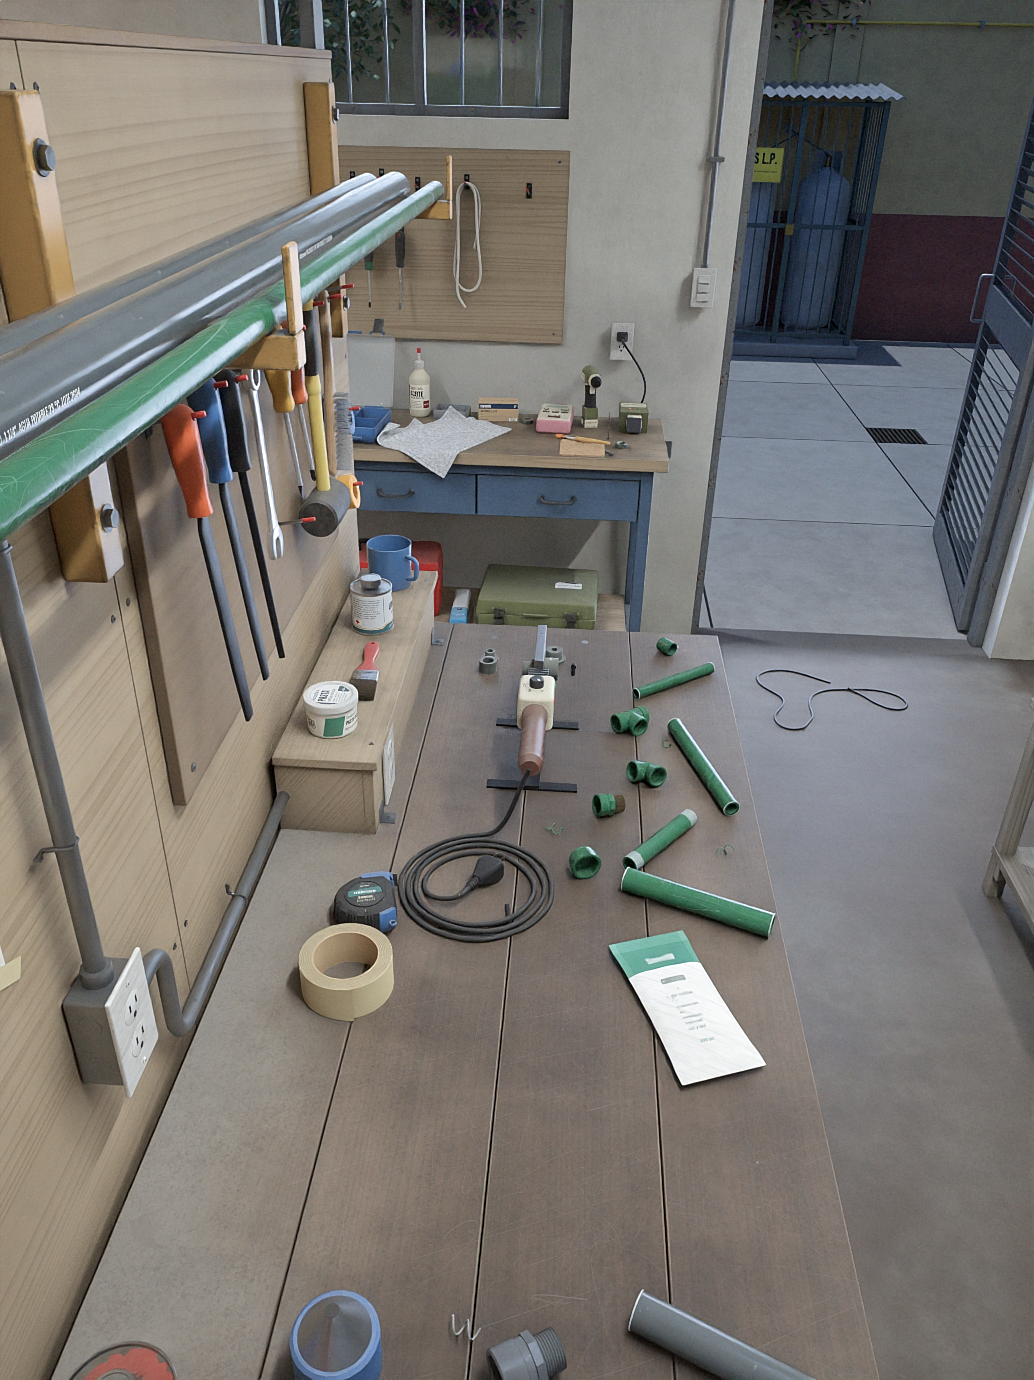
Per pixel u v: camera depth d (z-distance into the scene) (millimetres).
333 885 1430
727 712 1839
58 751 869
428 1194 1039
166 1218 1012
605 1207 1030
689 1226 1015
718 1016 1221
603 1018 1237
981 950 2584
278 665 1523
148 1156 1070
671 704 1859
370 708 1580
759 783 3180
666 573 3817
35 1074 858
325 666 1689
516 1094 1142
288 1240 995
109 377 577
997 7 7482
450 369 3509
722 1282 968
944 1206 1994
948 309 8495
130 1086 933
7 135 697
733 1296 957
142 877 1060
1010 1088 2230
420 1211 1023
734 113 3083
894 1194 2013
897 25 7576
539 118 3178
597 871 1450
